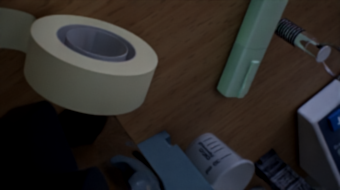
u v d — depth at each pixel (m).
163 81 0.235
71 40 0.162
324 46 0.228
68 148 0.061
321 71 0.353
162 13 0.203
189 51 0.233
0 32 0.158
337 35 0.330
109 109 0.145
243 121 0.324
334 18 0.310
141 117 0.243
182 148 0.293
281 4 0.234
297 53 0.309
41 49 0.136
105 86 0.138
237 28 0.247
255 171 0.401
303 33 0.240
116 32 0.174
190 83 0.252
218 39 0.242
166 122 0.262
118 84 0.140
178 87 0.247
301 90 0.352
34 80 0.142
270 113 0.344
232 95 0.263
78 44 0.167
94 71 0.133
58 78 0.136
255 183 0.422
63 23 0.161
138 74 0.143
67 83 0.136
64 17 0.167
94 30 0.167
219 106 0.288
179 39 0.222
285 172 0.373
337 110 0.356
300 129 0.383
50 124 0.056
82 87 0.136
